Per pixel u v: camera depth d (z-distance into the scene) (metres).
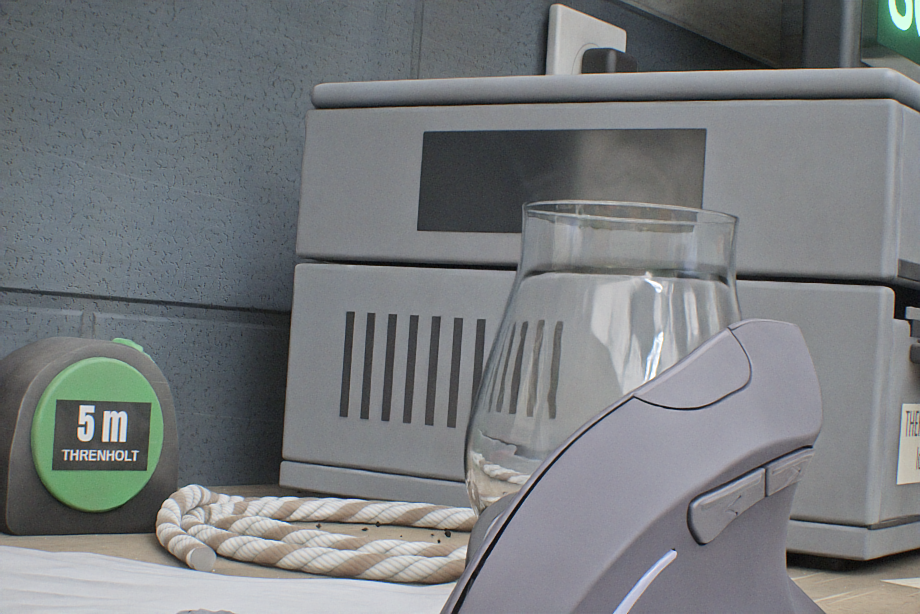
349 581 0.450
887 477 0.609
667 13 1.155
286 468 0.743
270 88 0.821
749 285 0.628
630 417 0.251
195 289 0.784
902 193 0.609
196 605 0.389
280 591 0.422
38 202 0.702
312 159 0.744
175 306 0.774
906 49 1.069
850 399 0.603
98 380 0.571
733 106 0.635
